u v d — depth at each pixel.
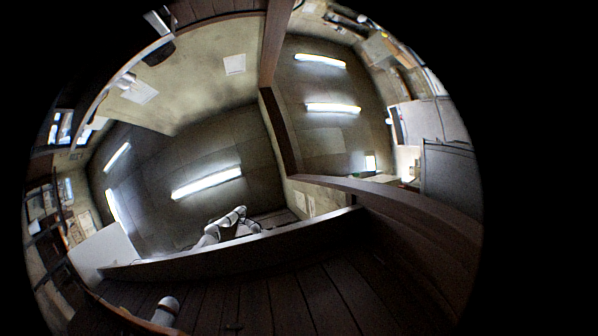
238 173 1.657
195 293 0.394
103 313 0.220
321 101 1.219
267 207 1.893
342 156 1.565
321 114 1.317
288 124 1.419
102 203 1.723
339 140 1.465
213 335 0.230
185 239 2.096
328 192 0.606
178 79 0.460
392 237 0.234
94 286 0.486
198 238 2.088
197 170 1.653
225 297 0.355
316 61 0.815
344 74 0.856
